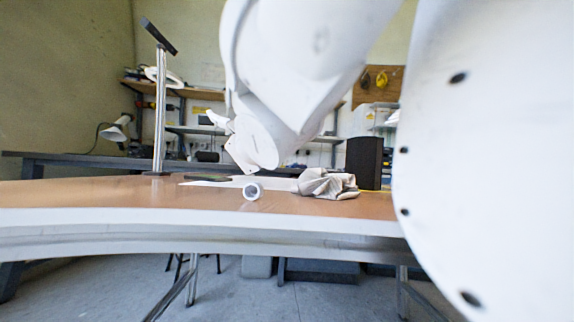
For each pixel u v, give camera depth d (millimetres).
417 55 127
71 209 191
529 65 76
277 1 93
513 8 85
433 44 116
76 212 191
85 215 191
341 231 196
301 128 134
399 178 132
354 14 80
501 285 79
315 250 205
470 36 97
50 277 1314
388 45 1964
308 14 86
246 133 197
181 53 1885
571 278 66
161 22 1881
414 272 1410
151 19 1878
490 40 89
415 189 117
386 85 1944
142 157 1540
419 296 921
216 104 1895
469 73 94
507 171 77
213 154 1654
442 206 99
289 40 100
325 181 331
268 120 170
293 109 123
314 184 325
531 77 75
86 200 222
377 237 206
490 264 82
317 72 104
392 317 1040
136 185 358
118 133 1317
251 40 118
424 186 111
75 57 1415
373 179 530
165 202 222
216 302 1038
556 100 70
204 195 283
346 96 1946
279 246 205
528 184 72
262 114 171
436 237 102
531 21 79
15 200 221
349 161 573
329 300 1101
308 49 97
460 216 91
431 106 111
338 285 1243
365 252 206
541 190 70
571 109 67
